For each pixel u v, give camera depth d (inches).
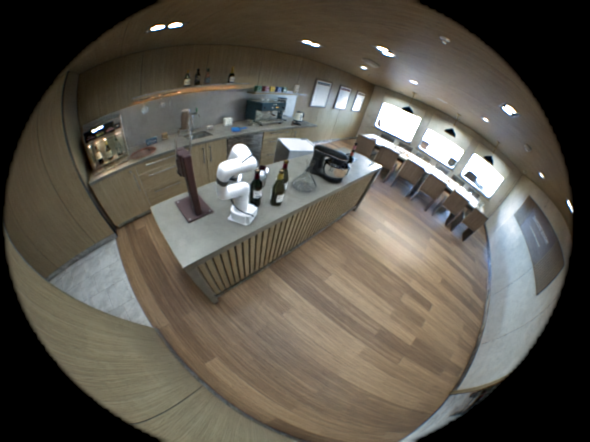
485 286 77.36
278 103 95.25
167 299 55.34
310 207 59.76
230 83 70.19
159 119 68.51
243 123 102.28
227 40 44.96
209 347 46.13
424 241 101.51
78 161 36.65
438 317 62.12
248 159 30.29
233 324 54.74
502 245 85.81
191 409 14.51
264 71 83.81
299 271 75.55
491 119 37.14
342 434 17.59
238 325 54.82
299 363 46.83
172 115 72.25
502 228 97.29
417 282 77.74
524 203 66.31
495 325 40.11
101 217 54.92
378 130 201.91
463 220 103.58
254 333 53.62
